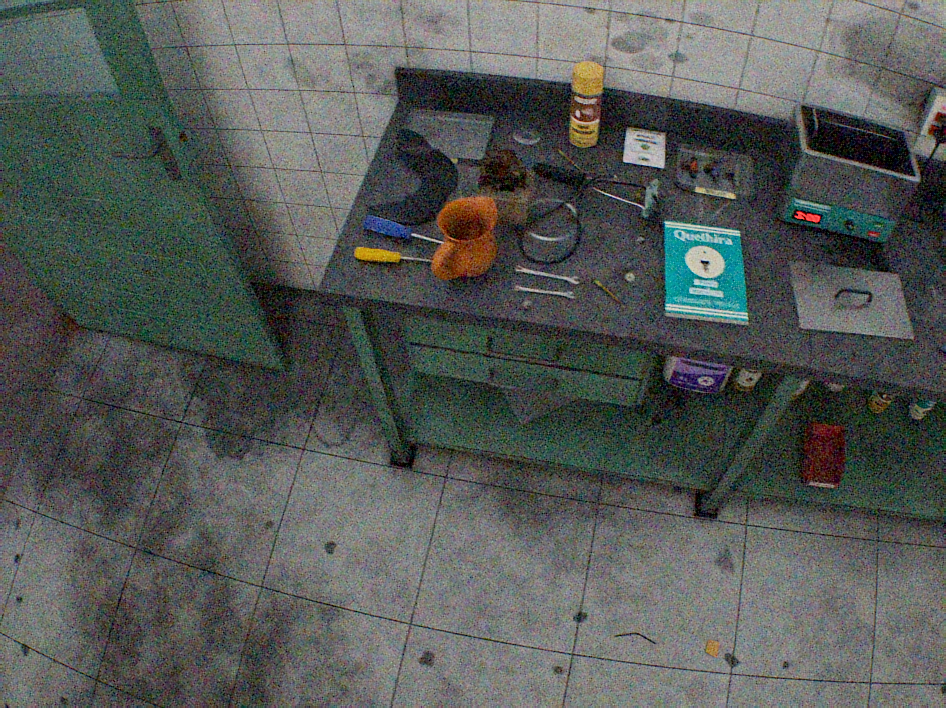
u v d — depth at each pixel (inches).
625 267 55.43
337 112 69.97
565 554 80.15
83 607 76.85
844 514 80.72
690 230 56.51
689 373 79.34
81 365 94.55
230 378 92.72
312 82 66.86
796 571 77.63
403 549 80.94
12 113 58.01
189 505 83.84
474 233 55.22
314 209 84.15
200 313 84.45
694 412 81.02
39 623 75.45
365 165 76.15
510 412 81.74
